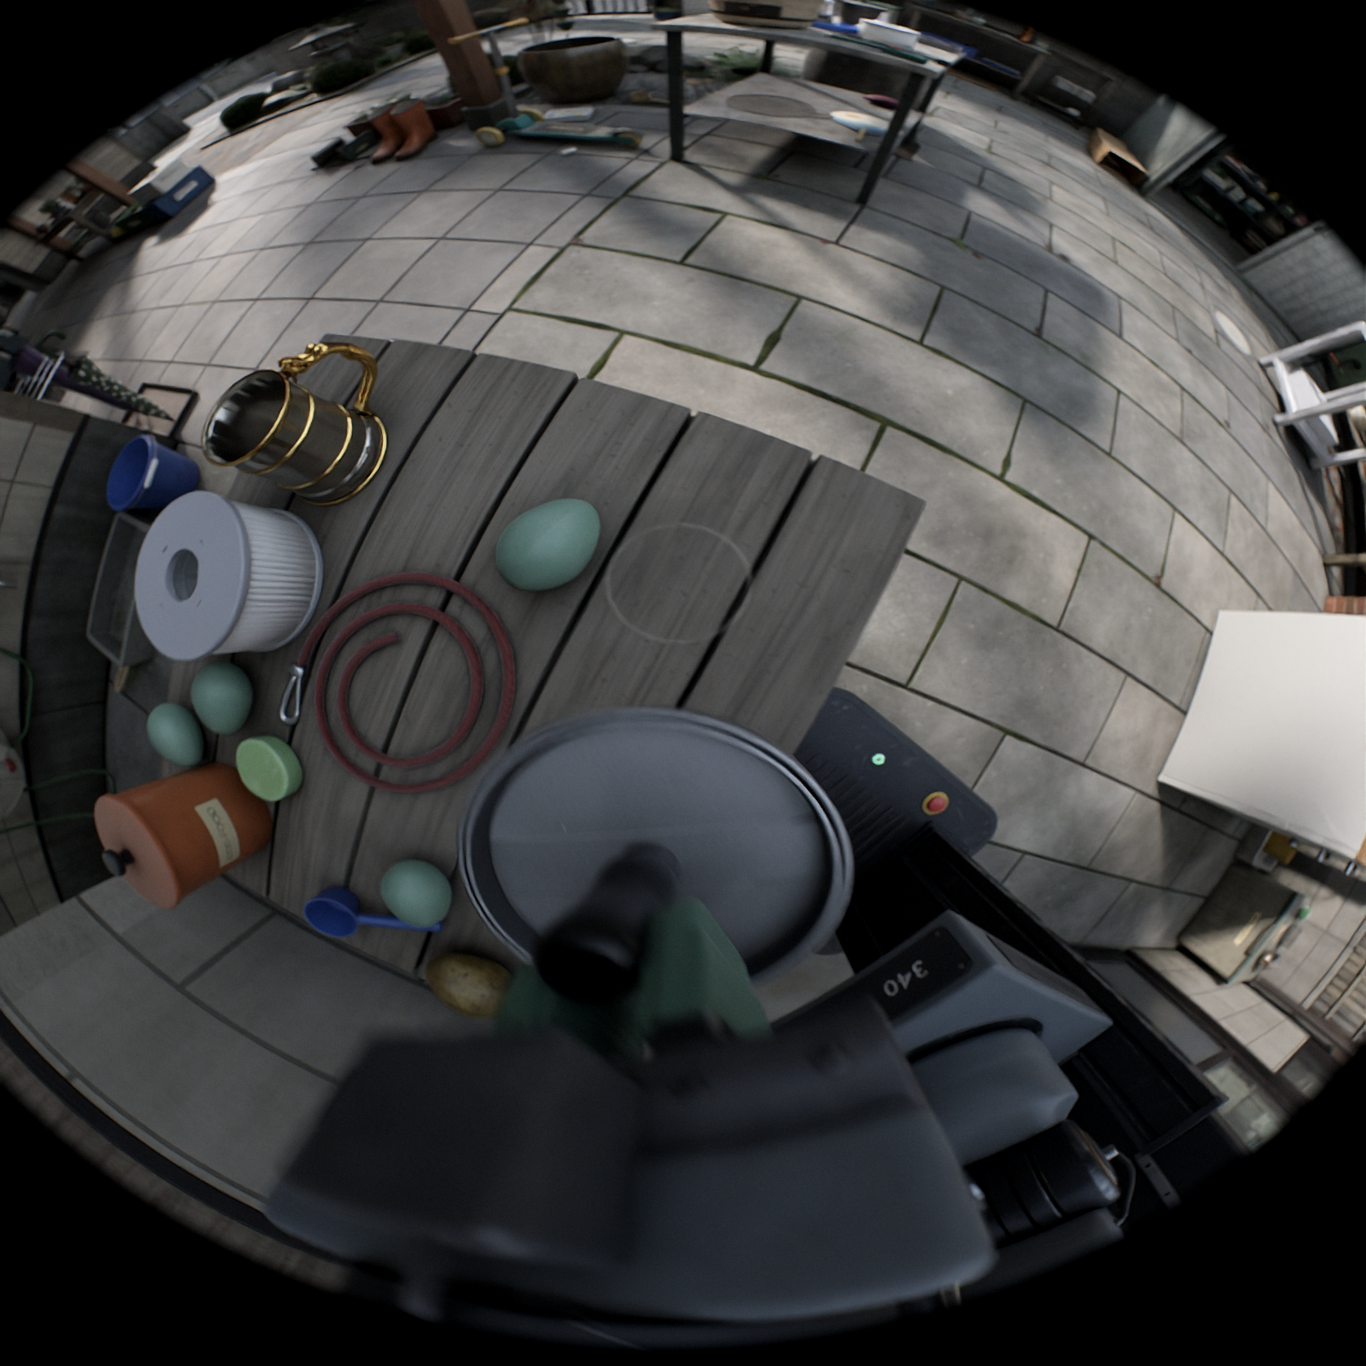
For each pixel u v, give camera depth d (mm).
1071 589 964
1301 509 870
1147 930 1062
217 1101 136
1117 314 848
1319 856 422
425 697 369
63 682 853
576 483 350
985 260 856
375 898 392
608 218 882
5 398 286
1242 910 832
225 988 282
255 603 291
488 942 393
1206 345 821
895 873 730
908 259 872
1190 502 913
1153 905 1049
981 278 867
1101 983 283
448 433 347
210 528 263
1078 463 923
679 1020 63
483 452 348
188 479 935
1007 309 877
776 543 351
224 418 243
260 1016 275
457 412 345
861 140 603
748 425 947
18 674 655
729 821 150
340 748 376
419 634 364
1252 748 696
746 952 144
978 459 936
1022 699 989
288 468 276
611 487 350
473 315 925
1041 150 691
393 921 369
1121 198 703
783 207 862
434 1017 397
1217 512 910
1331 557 825
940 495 949
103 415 955
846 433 942
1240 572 926
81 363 476
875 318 903
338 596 371
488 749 363
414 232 887
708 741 153
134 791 265
